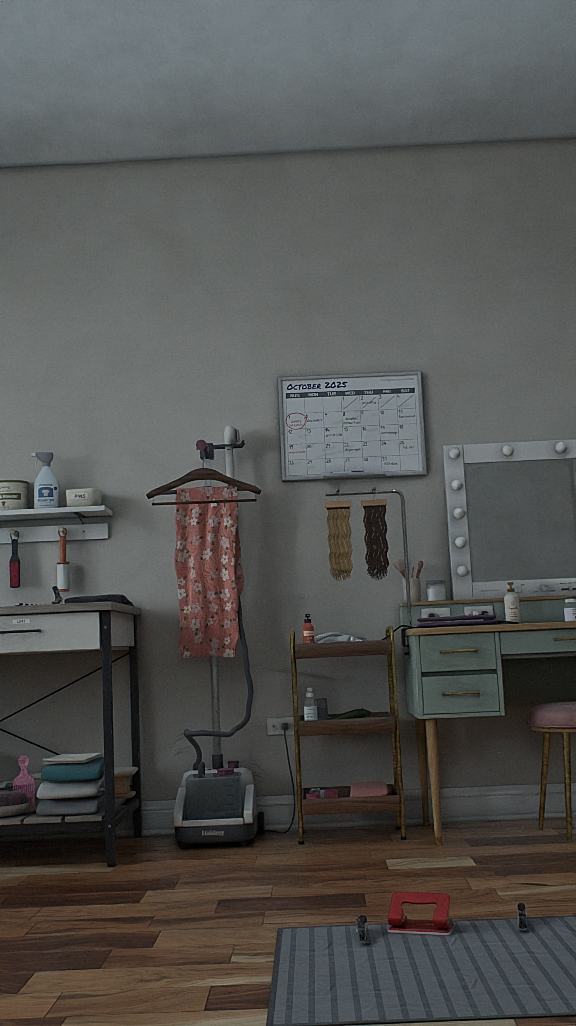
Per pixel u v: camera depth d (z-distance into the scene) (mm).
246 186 4357
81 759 3515
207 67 3710
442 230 4314
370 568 3835
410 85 3891
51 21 3401
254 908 2779
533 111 4125
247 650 3919
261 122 4113
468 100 4018
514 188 4333
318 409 4207
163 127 4117
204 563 3968
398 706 4057
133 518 4177
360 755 4034
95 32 3472
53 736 4068
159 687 4085
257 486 4185
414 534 4146
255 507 4174
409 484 4174
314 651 3705
